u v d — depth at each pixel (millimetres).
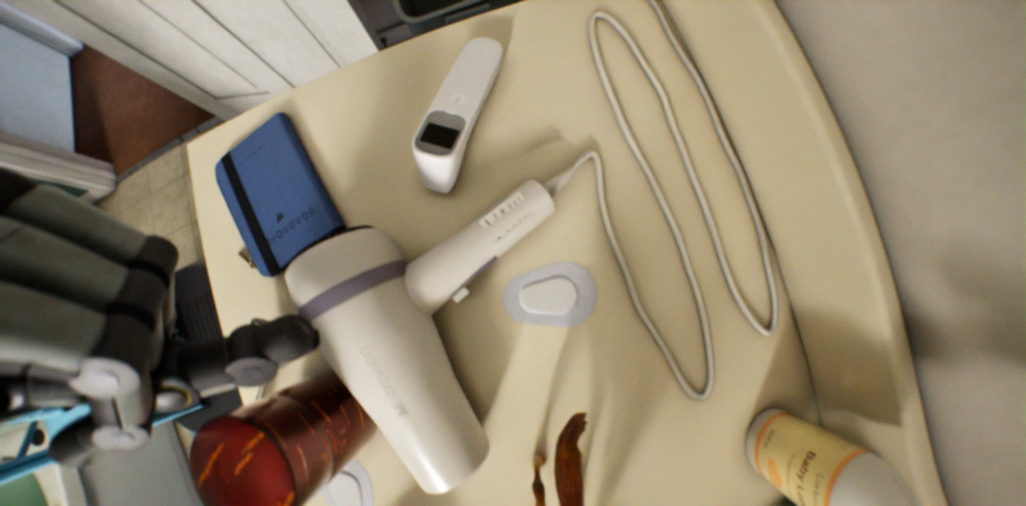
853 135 178
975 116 115
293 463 170
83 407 467
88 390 88
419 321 225
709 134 276
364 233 219
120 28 601
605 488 266
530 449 272
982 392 139
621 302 274
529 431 273
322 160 296
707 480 261
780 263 260
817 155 192
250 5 596
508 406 275
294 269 203
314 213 281
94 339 87
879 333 180
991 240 122
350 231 216
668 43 282
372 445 280
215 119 1225
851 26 151
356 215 291
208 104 1004
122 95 1283
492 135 287
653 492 263
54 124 1210
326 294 198
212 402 850
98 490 809
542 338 276
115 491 851
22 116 1108
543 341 276
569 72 286
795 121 200
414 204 288
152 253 131
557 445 218
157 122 1254
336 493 278
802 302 247
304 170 284
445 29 296
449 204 287
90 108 1298
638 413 268
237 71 842
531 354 276
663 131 278
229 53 747
